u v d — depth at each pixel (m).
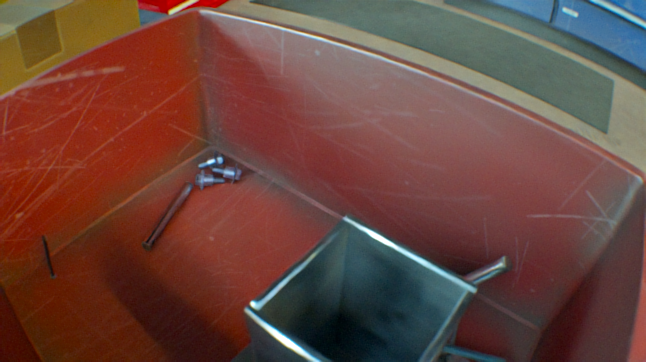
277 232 0.355
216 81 0.379
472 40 1.384
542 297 0.267
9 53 0.279
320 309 0.211
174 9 1.311
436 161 0.271
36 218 0.293
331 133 0.321
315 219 0.367
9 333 0.196
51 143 0.279
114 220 0.357
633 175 0.178
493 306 0.301
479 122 0.233
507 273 0.279
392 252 0.180
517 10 1.540
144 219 0.360
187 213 0.367
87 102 0.293
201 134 0.423
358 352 0.254
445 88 0.236
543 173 0.221
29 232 0.291
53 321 0.271
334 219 0.368
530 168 0.225
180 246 0.338
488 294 0.302
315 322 0.214
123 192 0.369
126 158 0.355
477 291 0.309
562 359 0.180
